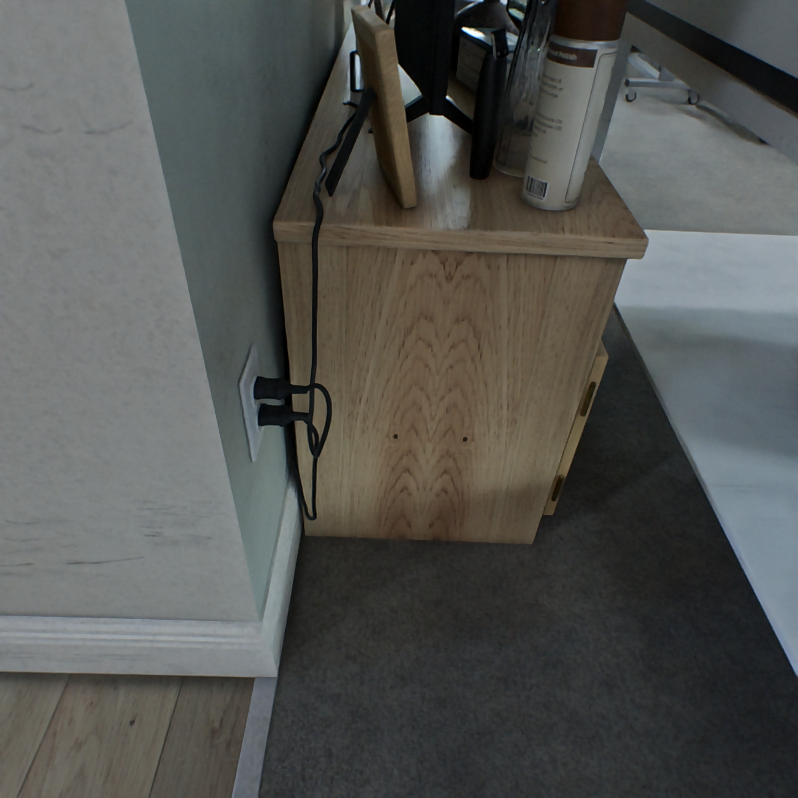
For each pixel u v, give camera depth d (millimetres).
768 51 627
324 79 1161
